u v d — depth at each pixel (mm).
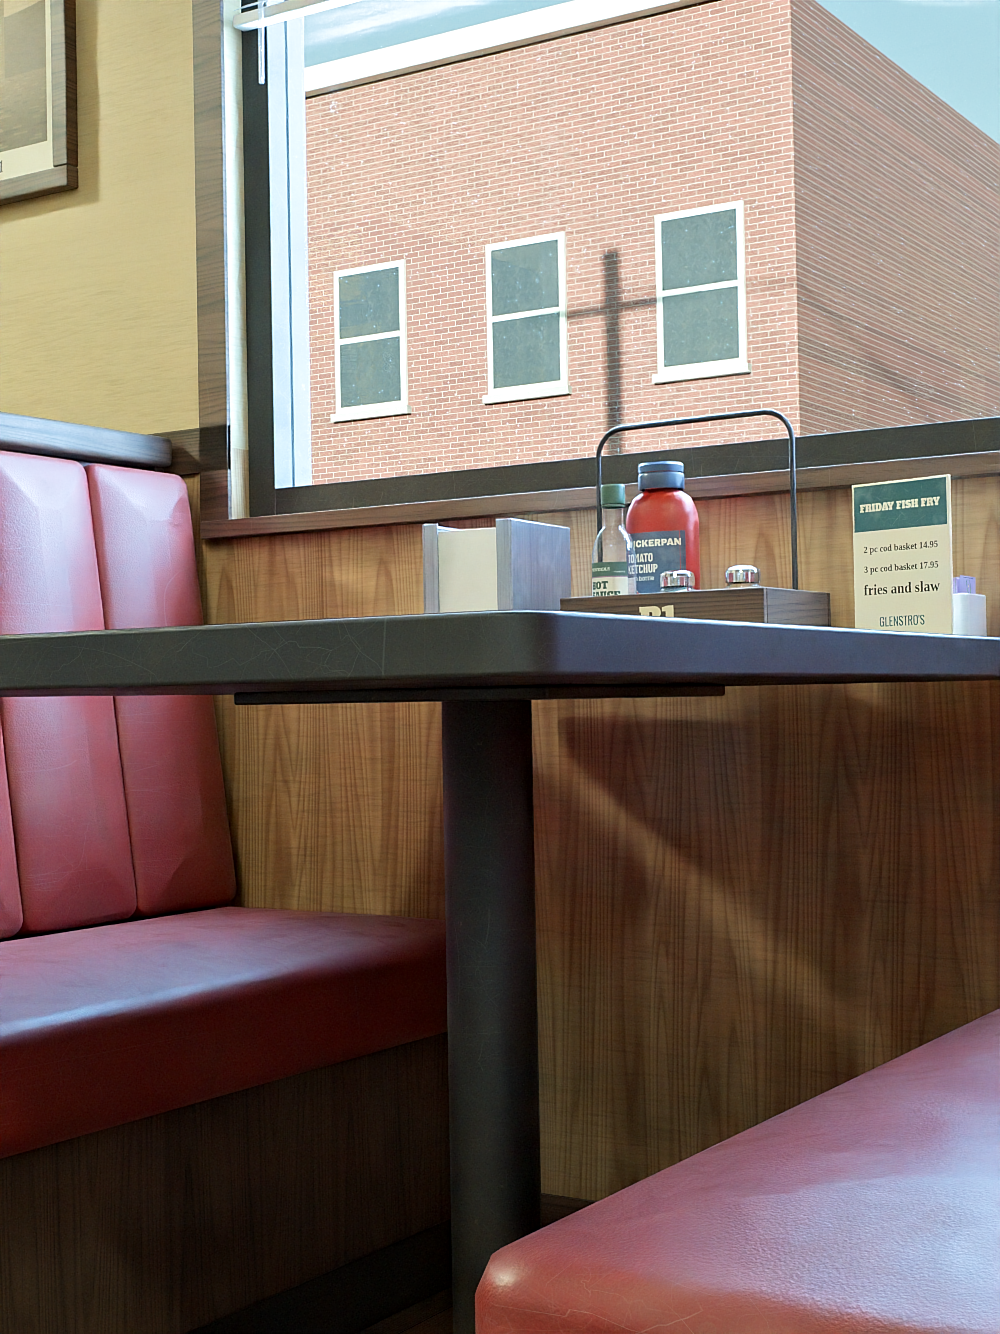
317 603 2404
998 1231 862
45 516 2224
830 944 2025
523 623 913
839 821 2020
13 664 1089
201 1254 1819
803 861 2042
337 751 2386
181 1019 1738
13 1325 1614
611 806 2171
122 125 2592
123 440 2440
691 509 1988
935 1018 1961
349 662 958
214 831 2386
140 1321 1746
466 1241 1531
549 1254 889
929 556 1679
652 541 1989
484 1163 1524
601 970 2177
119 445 2434
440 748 2300
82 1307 1684
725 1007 2092
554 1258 885
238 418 2498
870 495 1725
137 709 2314
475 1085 1527
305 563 2415
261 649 989
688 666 1043
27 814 2140
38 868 2137
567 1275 871
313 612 2408
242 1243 1871
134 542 2350
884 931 1992
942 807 1959
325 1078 1991
